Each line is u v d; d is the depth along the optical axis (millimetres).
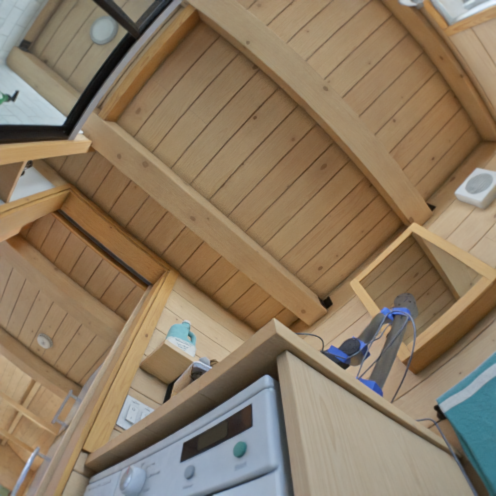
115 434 645
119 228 1445
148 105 1258
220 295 1653
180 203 1306
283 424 270
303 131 1307
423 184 1390
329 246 1533
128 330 1125
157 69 1195
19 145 719
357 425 314
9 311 1751
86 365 1920
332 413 296
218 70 1199
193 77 1211
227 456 262
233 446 268
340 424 288
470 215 1084
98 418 636
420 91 1201
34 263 1461
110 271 1601
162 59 1156
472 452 465
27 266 1442
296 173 1386
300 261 1568
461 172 1298
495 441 438
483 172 1081
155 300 1235
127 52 920
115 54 890
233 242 1378
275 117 1284
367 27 1092
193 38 1137
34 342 1857
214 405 391
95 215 1393
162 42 1036
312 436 235
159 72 1198
